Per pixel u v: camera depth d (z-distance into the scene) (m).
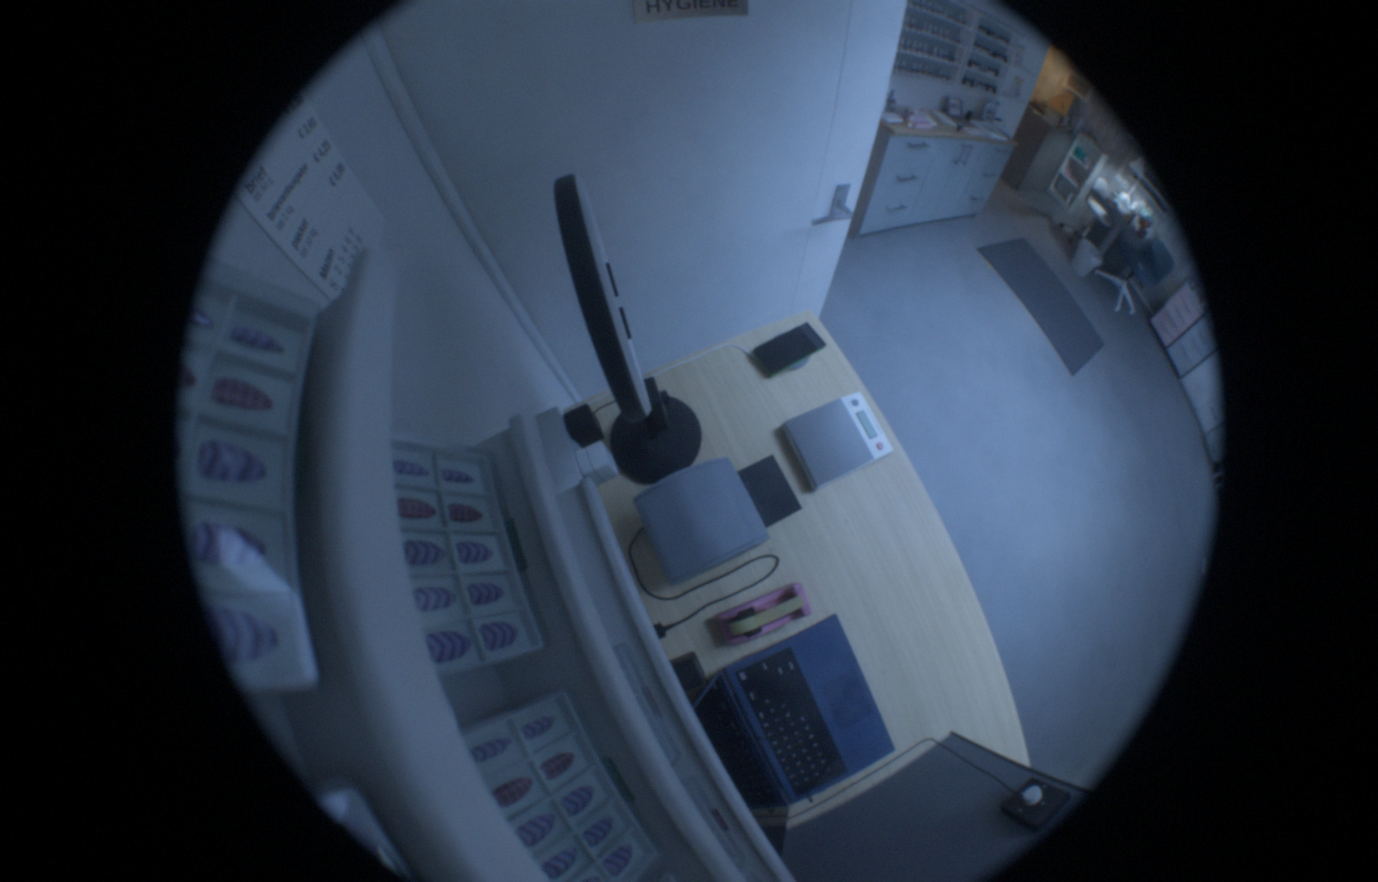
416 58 0.226
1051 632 1.259
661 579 0.647
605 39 0.333
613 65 0.378
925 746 0.494
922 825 0.298
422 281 0.303
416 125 0.295
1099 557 1.355
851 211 0.788
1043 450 1.622
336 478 0.061
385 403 0.089
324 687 0.051
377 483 0.075
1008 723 0.478
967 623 0.579
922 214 2.087
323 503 0.059
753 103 0.512
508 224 0.562
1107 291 2.139
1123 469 1.526
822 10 0.339
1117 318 2.014
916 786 0.401
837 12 0.343
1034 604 1.333
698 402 0.766
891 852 0.274
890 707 0.536
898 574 0.628
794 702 0.545
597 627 0.195
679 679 0.450
